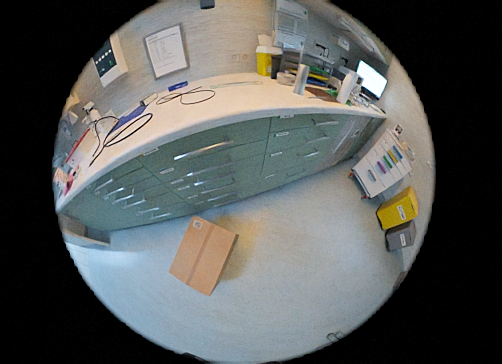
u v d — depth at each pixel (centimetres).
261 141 45.6
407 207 35.8
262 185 84.3
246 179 68.2
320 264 68.9
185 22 20.9
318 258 72.4
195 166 44.5
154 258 71.5
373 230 73.5
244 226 93.0
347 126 57.9
